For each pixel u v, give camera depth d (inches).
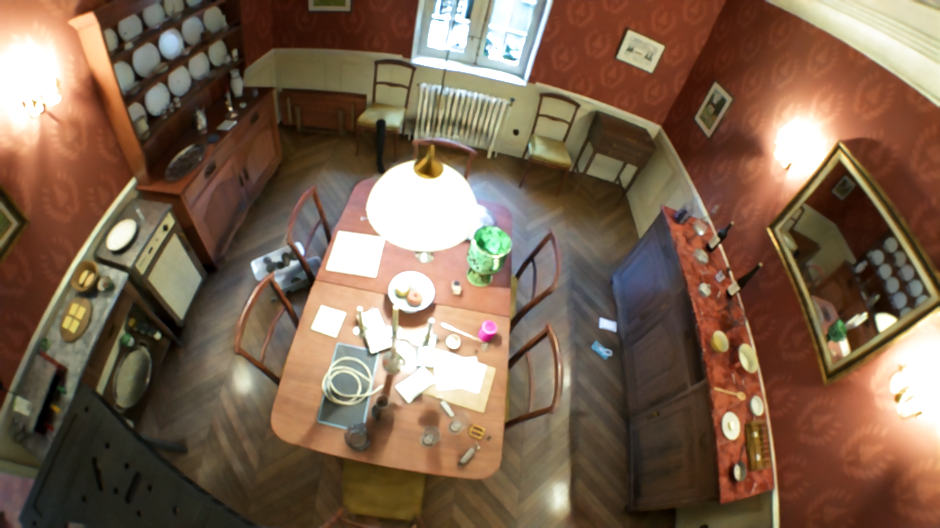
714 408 59.68
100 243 58.71
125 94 51.57
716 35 89.21
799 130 58.43
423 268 78.29
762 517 49.21
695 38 96.94
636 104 128.06
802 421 49.14
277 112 144.16
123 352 68.94
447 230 47.63
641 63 111.98
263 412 79.53
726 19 81.65
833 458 37.40
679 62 107.46
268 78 125.53
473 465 56.56
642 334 96.75
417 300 66.87
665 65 110.37
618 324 112.47
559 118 136.59
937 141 20.46
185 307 83.34
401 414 59.74
